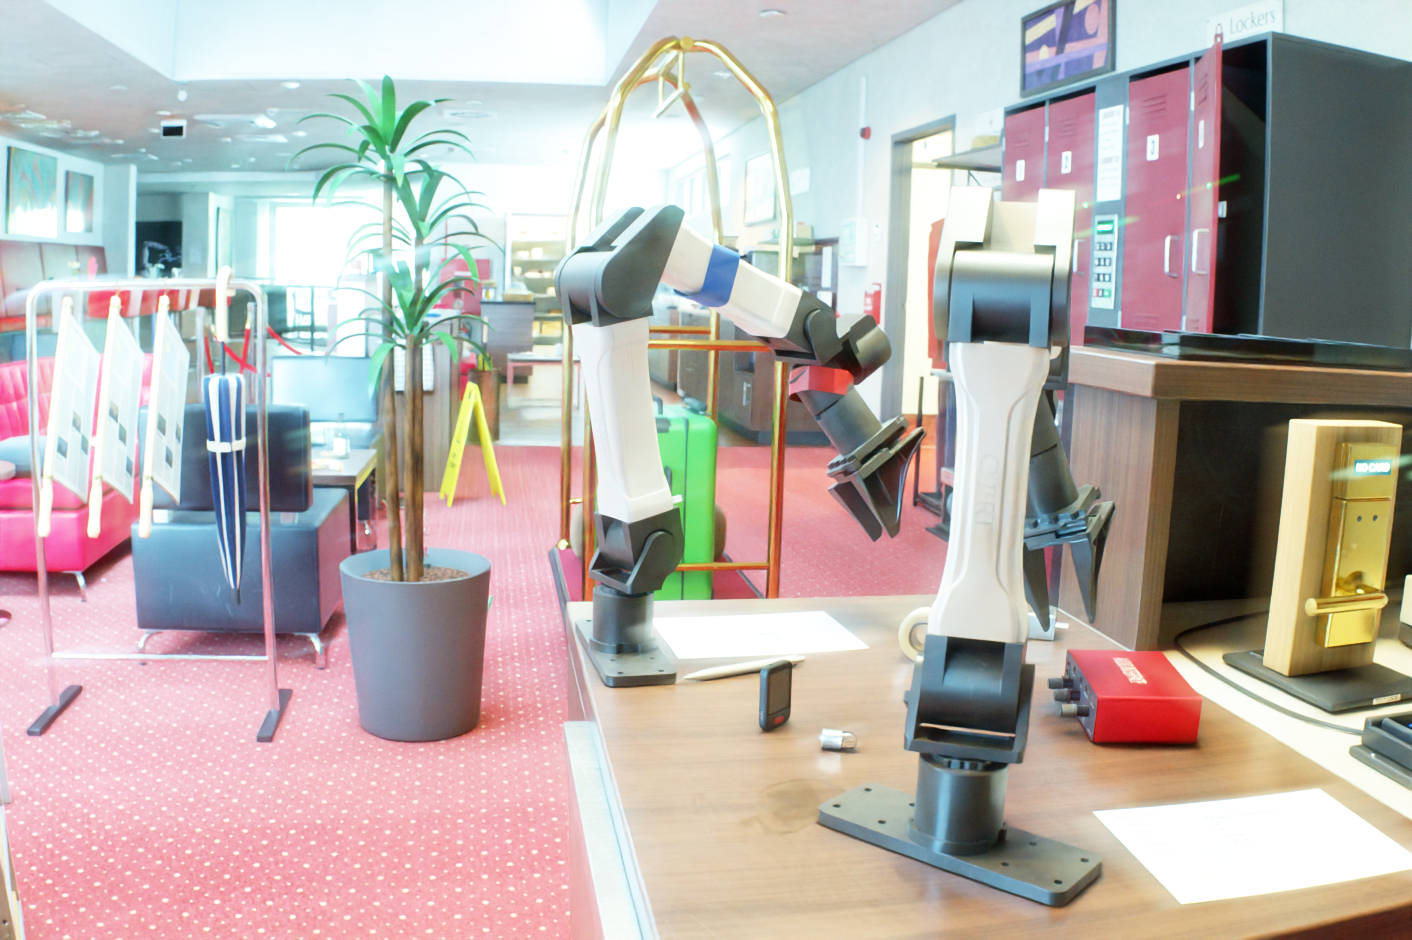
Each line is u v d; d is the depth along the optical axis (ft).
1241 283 10.839
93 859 6.922
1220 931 2.212
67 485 8.866
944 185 27.901
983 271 2.541
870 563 16.497
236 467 9.326
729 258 3.951
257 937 6.286
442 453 20.638
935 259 17.527
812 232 30.517
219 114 35.969
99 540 13.275
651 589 3.871
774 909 2.337
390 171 9.095
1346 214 9.586
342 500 12.402
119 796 7.893
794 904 2.360
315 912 6.646
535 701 10.578
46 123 35.569
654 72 11.944
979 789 2.502
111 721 9.282
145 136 40.810
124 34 24.532
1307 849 2.555
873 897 2.394
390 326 9.071
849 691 3.701
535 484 21.886
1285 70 9.270
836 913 2.325
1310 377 4.060
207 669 10.811
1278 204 9.428
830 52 25.911
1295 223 9.488
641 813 2.773
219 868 7.042
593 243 3.778
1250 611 4.725
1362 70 9.430
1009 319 2.535
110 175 50.722
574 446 27.056
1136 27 14.625
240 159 50.423
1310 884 2.383
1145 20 14.390
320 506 11.797
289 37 29.522
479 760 9.167
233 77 29.378
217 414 9.113
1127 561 4.208
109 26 23.396
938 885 2.447
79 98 31.109
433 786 8.616
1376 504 3.641
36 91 29.331
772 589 10.530
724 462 25.414
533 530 17.878
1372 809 2.756
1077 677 3.523
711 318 13.277
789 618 4.509
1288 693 3.685
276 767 8.714
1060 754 3.193
